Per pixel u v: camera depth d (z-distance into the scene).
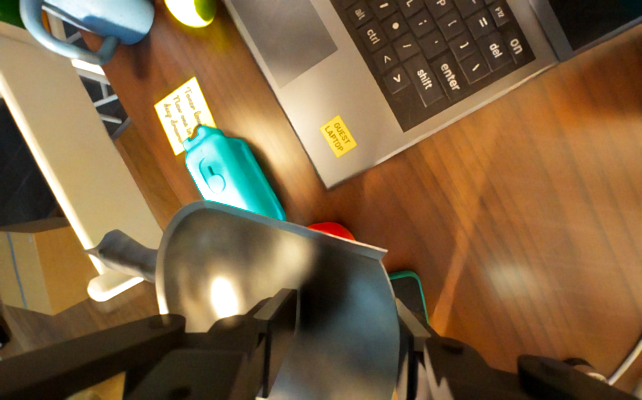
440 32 0.149
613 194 0.153
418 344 0.052
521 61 0.142
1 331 1.596
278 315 0.063
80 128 0.225
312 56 0.167
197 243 0.121
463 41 0.146
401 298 0.186
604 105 0.146
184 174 0.218
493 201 0.170
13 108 0.183
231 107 0.198
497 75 0.146
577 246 0.163
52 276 0.973
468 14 0.143
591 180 0.154
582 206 0.158
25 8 0.130
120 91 0.218
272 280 0.108
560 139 0.155
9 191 1.340
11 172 1.310
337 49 0.163
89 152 0.223
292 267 0.094
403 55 0.155
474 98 0.151
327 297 0.080
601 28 0.112
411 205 0.183
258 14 0.170
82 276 1.099
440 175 0.175
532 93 0.154
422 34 0.150
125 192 0.239
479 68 0.147
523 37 0.140
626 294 0.160
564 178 0.158
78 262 1.083
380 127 0.166
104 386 1.133
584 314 0.169
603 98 0.145
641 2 0.095
